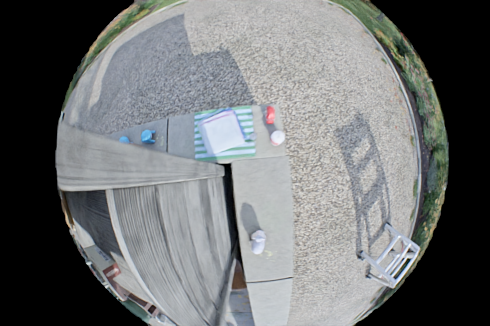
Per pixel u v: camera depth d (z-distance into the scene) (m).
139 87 1.215
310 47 1.258
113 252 0.208
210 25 1.288
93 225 0.212
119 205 0.119
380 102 1.216
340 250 1.088
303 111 1.190
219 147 0.677
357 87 1.223
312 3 1.396
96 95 1.230
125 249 0.105
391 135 1.185
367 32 1.327
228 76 1.214
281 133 0.653
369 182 1.143
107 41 1.287
